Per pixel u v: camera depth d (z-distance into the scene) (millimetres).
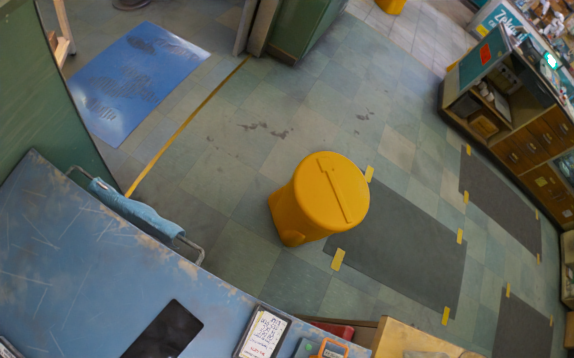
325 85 1948
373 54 2350
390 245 1598
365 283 1452
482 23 3567
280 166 1558
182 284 460
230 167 1453
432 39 3032
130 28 1586
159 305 432
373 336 616
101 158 760
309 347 470
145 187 1258
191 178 1357
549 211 2444
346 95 1982
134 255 449
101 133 1267
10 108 345
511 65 2050
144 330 404
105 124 1292
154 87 1475
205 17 1844
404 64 2480
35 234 389
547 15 4326
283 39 1752
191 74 1600
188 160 1388
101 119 1293
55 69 411
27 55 326
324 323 817
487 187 2207
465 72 2081
